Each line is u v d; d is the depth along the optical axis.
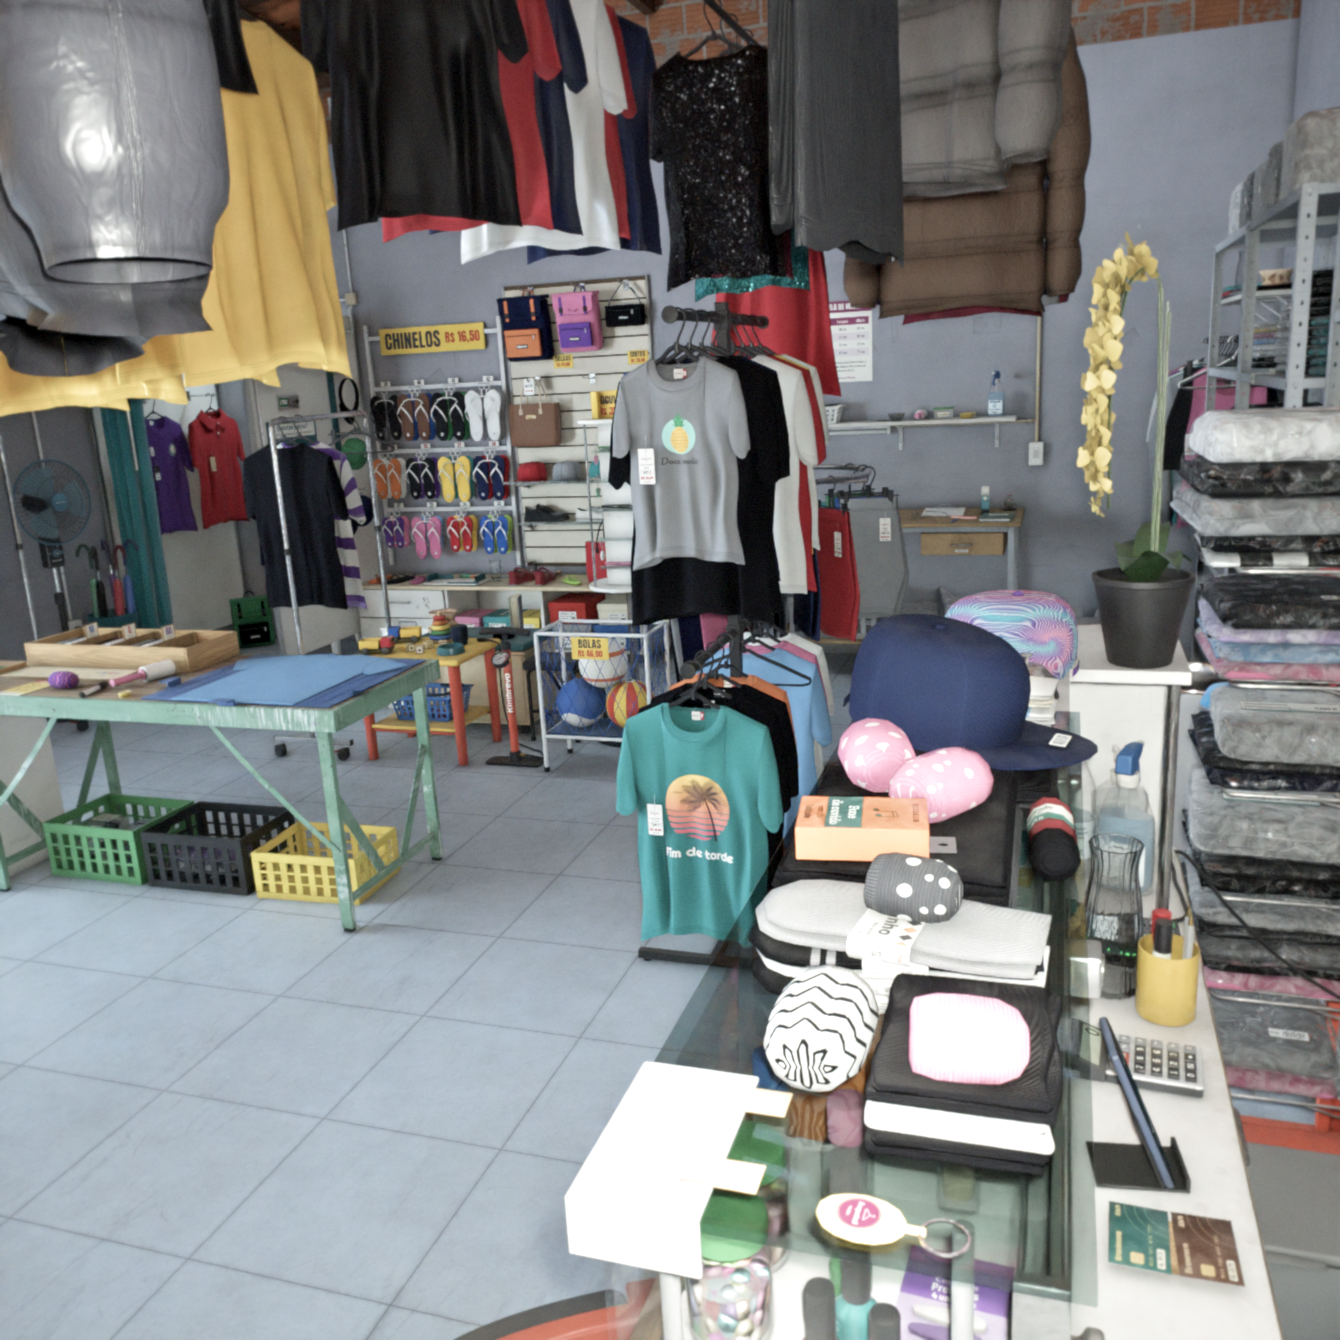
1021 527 6.222
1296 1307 1.778
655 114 3.167
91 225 0.513
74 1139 2.656
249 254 2.376
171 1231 2.347
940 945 0.798
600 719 5.067
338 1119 2.677
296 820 4.548
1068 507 6.123
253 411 6.279
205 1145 2.610
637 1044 2.911
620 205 3.603
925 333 6.130
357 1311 2.118
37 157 0.495
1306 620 1.828
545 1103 2.694
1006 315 5.987
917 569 6.448
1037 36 1.418
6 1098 2.827
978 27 1.476
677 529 2.915
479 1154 2.529
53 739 5.819
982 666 1.188
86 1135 2.668
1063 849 0.995
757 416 2.868
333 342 2.571
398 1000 3.179
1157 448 1.600
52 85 0.487
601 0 3.264
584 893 3.773
